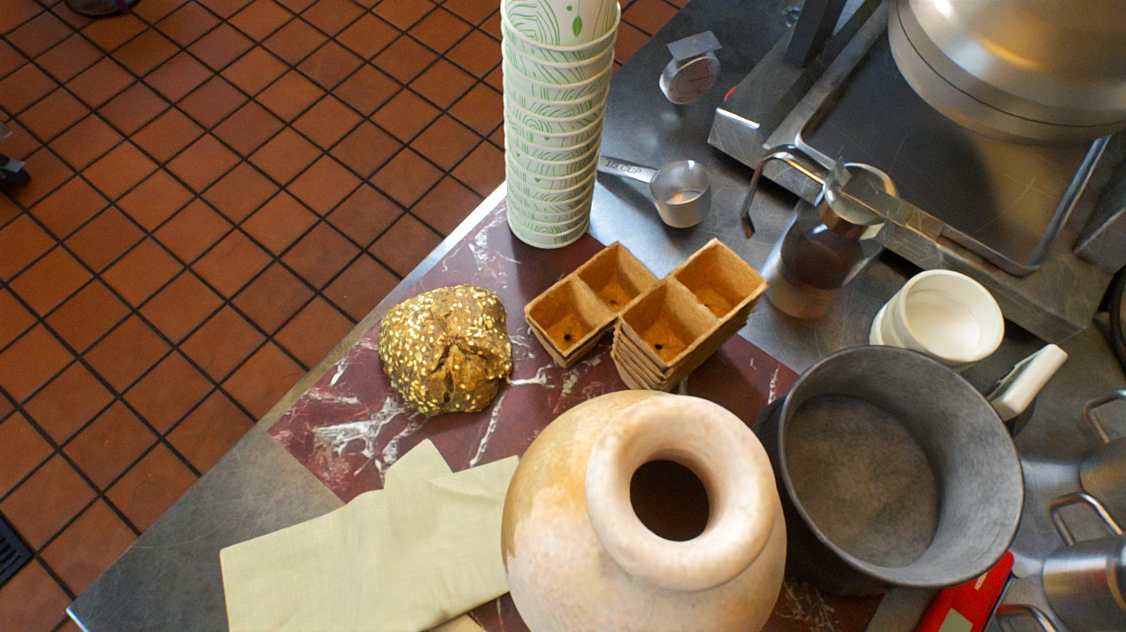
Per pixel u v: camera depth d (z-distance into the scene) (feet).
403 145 6.011
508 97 1.616
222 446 4.785
